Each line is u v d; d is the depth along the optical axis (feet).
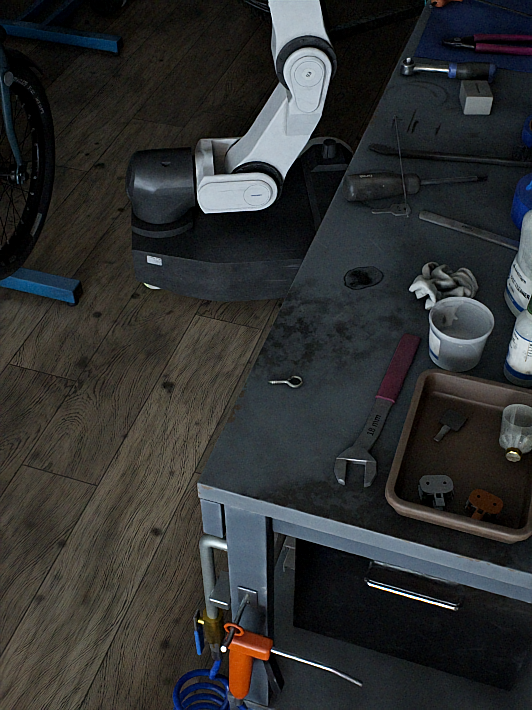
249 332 7.646
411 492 2.802
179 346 7.532
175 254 7.507
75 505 6.412
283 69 6.776
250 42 11.331
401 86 4.573
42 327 7.701
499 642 3.662
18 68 6.742
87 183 9.191
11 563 6.081
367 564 3.575
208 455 6.723
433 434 2.965
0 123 10.013
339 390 3.113
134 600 5.884
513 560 2.638
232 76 10.725
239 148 7.558
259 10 11.207
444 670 3.968
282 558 4.411
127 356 7.452
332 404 3.068
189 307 7.869
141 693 5.445
